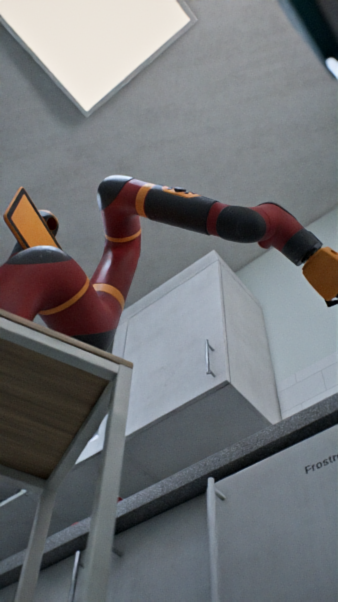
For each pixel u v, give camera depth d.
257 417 1.910
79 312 1.249
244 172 2.637
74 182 2.693
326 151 2.568
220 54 2.351
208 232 1.395
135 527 1.252
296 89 2.420
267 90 2.426
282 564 0.906
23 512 2.252
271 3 2.239
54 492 1.124
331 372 2.006
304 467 1.005
